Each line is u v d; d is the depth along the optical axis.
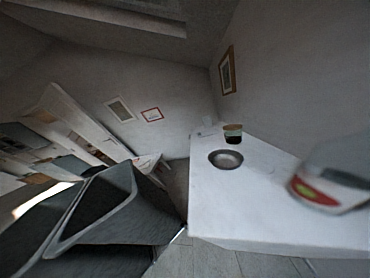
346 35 0.150
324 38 0.172
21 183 2.900
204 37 0.503
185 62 0.835
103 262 0.348
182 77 0.944
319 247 0.154
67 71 0.990
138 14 0.493
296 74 0.233
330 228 0.155
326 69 0.183
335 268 0.315
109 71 0.960
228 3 0.328
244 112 0.532
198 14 0.385
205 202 0.252
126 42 0.685
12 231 0.361
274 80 0.293
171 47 0.647
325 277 0.371
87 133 1.407
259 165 0.320
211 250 0.582
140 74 0.955
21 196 2.186
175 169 1.500
